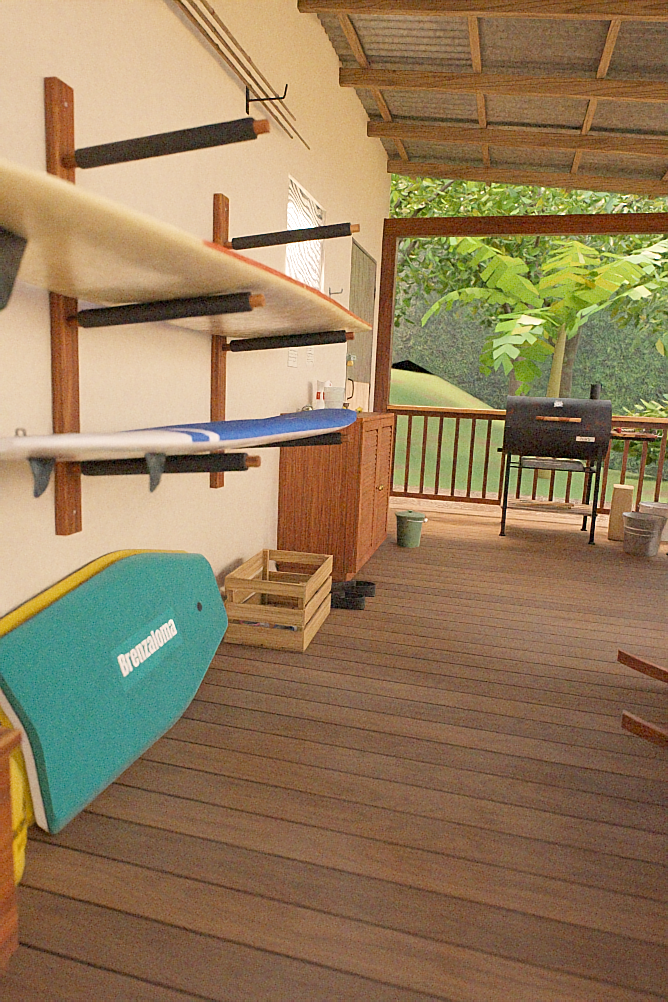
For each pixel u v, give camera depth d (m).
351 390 4.925
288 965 1.184
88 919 1.266
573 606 3.309
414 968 1.190
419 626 2.928
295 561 3.052
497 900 1.360
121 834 1.506
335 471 3.408
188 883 1.368
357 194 4.597
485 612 3.156
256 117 2.816
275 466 3.431
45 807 1.480
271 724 2.025
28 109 1.545
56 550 1.781
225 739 1.928
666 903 1.375
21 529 1.643
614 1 2.827
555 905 1.353
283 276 1.585
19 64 1.507
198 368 2.495
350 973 1.176
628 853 1.518
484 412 5.509
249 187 2.807
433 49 3.619
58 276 1.334
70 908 1.290
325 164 3.820
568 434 4.726
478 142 4.523
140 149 1.559
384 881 1.402
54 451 1.153
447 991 1.147
